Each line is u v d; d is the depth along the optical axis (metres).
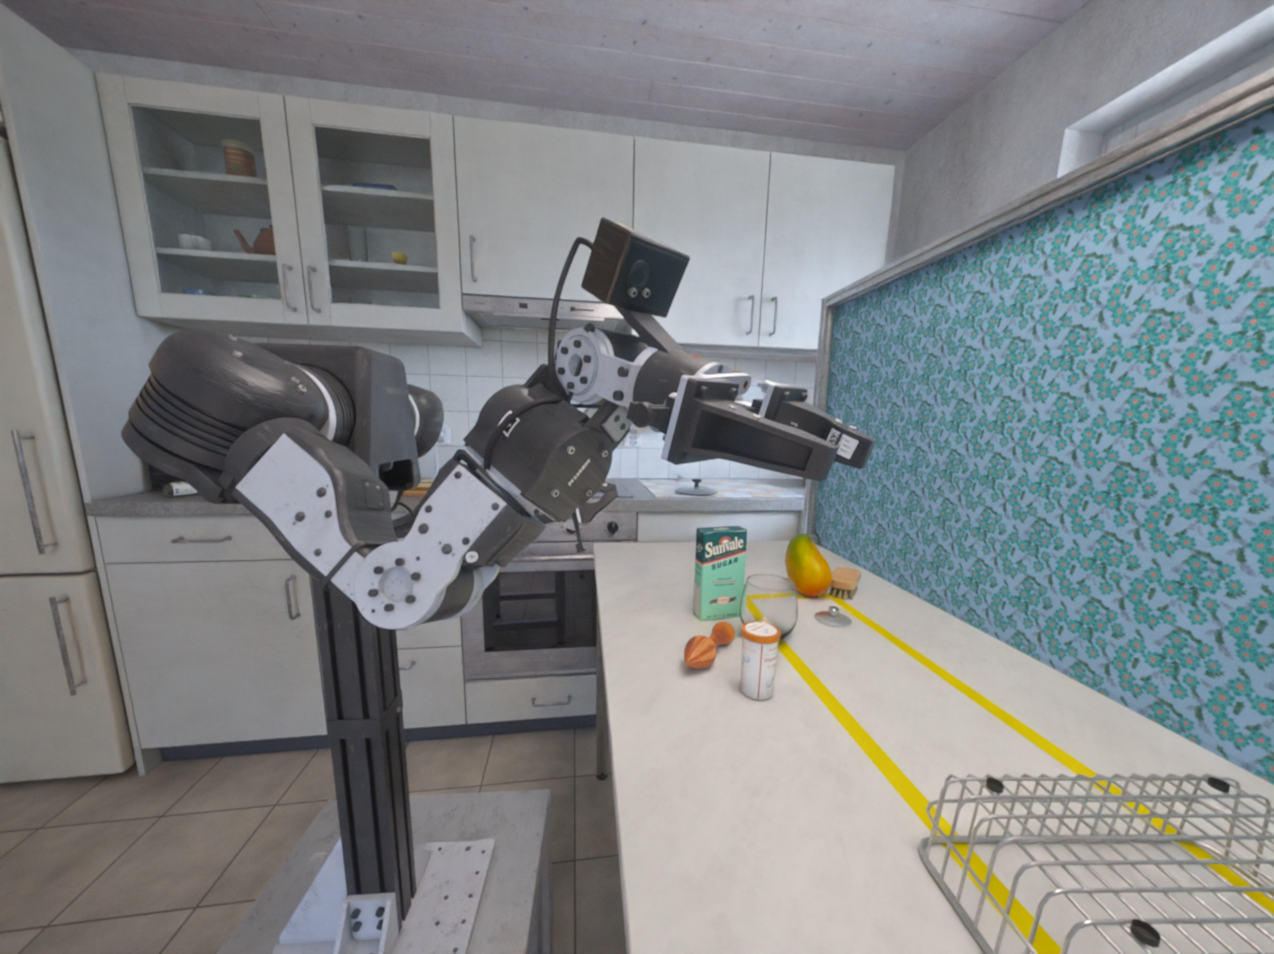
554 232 1.614
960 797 0.408
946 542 0.943
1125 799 0.418
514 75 1.674
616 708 0.605
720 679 0.679
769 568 1.207
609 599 0.974
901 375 1.074
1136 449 0.620
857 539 1.247
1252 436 0.514
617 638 0.800
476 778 1.520
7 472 1.269
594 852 1.269
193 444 0.334
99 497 1.362
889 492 1.117
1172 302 0.583
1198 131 0.537
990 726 0.585
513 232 1.595
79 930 1.058
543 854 0.805
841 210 1.746
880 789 0.480
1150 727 0.591
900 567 1.079
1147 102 1.295
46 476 1.284
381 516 0.367
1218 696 0.542
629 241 0.291
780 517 1.668
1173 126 0.559
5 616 1.332
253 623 1.466
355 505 0.337
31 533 1.303
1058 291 0.721
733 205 1.685
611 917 1.104
